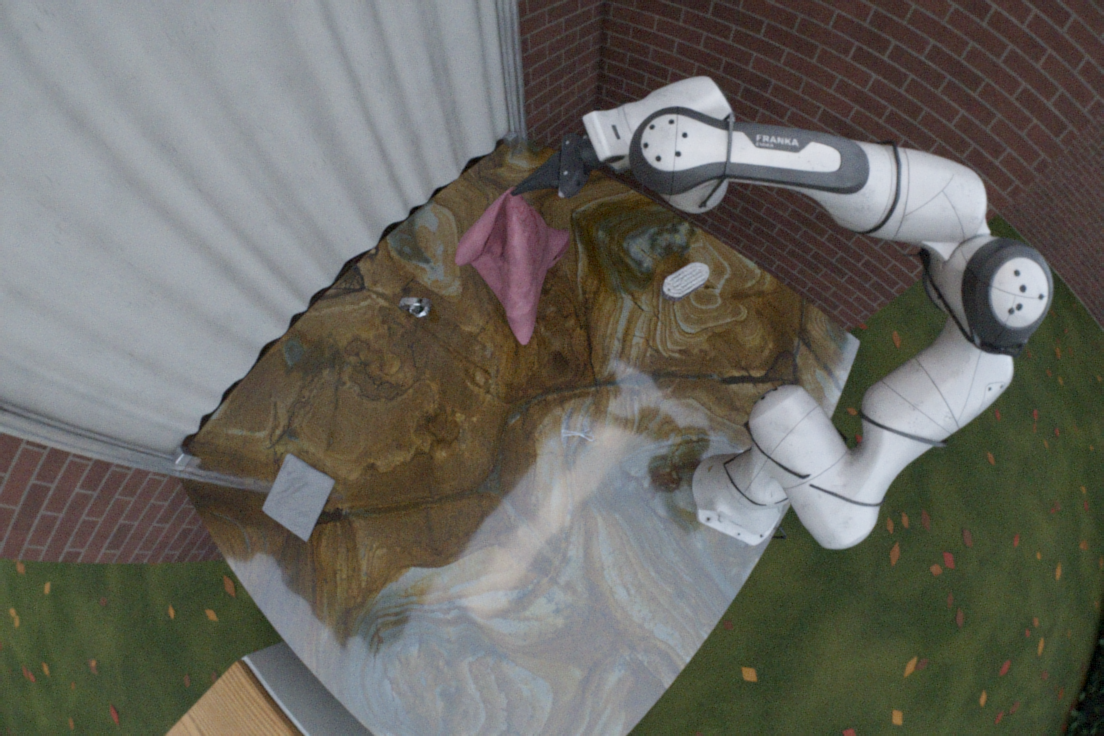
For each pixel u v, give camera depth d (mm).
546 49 1183
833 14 770
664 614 680
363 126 771
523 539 749
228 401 872
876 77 829
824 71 938
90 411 547
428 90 839
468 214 1076
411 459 815
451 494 786
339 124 738
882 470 367
